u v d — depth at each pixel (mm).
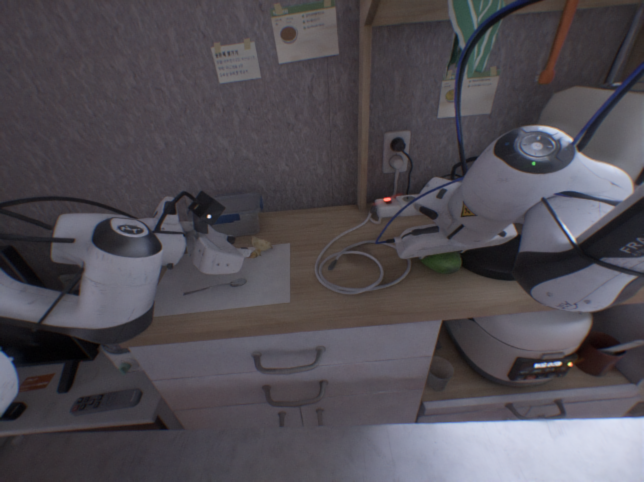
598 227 244
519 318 646
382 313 515
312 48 673
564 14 603
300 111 751
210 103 730
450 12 466
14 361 866
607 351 728
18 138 753
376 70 707
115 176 822
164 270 671
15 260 677
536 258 305
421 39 676
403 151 744
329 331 530
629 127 466
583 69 729
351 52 684
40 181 819
